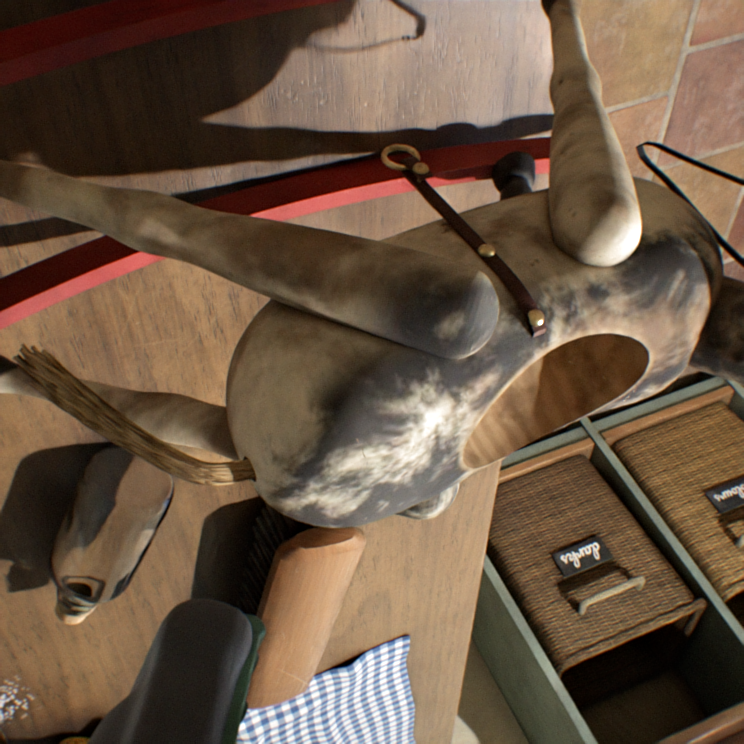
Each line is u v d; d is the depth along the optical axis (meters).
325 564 0.512
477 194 0.421
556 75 0.286
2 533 0.455
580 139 0.260
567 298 0.245
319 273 0.223
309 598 0.532
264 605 0.532
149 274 0.380
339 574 0.526
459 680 0.834
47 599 0.507
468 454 0.259
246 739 0.724
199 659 0.123
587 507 2.275
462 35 0.359
